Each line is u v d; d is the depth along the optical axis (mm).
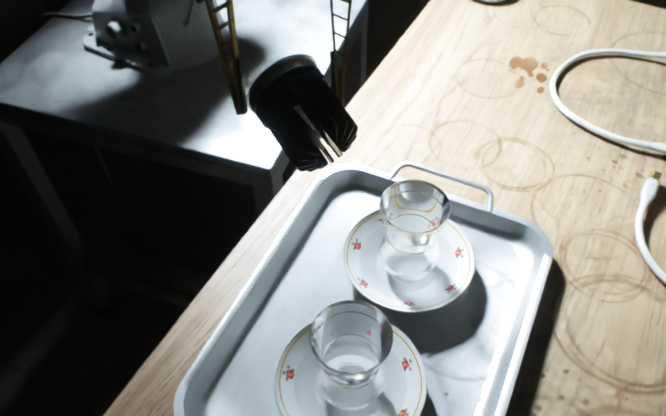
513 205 605
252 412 472
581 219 593
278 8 1012
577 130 672
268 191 817
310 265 559
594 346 508
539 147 656
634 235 580
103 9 892
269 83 352
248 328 517
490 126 677
